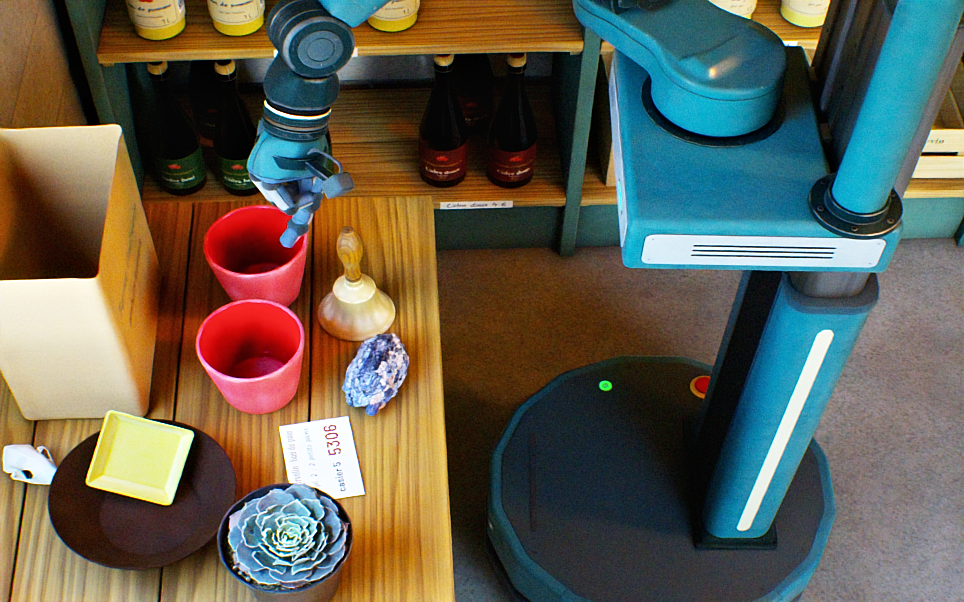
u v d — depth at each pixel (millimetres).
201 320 1518
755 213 1321
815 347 1612
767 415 1748
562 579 2025
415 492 1388
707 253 1345
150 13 2157
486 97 2593
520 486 2124
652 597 2009
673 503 2111
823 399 1718
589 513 2097
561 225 2664
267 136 1258
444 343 2590
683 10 1394
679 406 2224
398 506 1377
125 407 1416
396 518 1369
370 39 2227
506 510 2097
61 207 1450
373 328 1505
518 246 2735
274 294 1485
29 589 1308
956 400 2531
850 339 1603
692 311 2651
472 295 2664
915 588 2285
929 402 2527
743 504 1958
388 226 1611
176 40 2217
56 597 1303
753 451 1828
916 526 2361
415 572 1331
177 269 1564
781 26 2274
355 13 1188
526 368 2558
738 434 1827
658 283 2693
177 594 1309
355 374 1433
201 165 2520
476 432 2467
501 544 2102
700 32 1373
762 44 1360
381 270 1569
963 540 2344
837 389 2542
